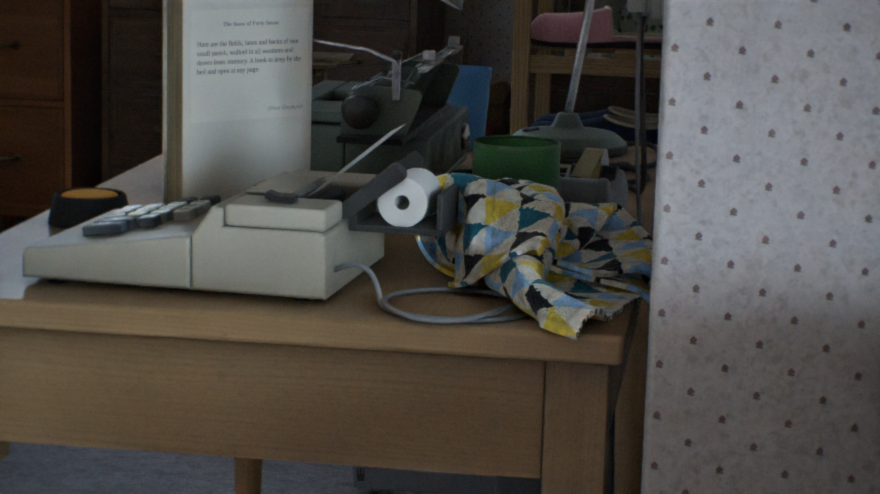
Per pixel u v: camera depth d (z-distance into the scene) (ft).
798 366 4.925
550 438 5.320
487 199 5.599
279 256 5.386
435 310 5.375
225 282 5.431
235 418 5.457
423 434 5.389
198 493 11.229
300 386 5.414
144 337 5.453
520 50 11.527
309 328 5.258
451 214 5.619
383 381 5.379
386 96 6.661
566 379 5.285
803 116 4.816
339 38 16.164
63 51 16.390
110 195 6.433
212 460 11.843
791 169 4.843
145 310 5.317
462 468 5.390
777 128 4.830
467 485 10.504
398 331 5.225
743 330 4.929
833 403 4.929
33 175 16.600
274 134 6.491
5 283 5.556
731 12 4.797
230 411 5.455
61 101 16.461
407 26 16.075
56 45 16.374
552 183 6.202
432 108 7.446
